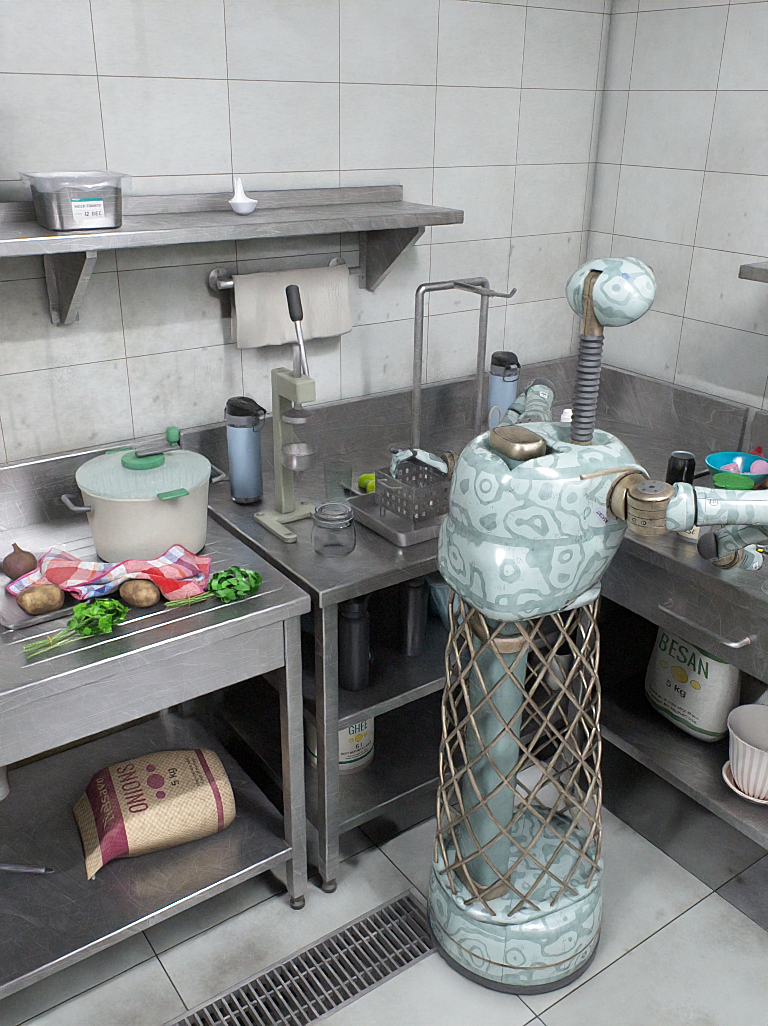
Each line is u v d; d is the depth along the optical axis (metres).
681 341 2.712
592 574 1.688
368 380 2.603
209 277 2.218
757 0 2.298
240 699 2.626
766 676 1.923
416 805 2.528
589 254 2.922
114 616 1.742
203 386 2.311
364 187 2.367
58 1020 1.923
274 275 2.236
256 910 2.192
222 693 2.603
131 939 2.111
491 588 1.618
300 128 2.225
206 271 2.211
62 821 2.173
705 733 2.292
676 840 2.422
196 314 2.234
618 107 2.707
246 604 1.818
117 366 2.164
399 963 2.087
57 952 1.839
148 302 2.155
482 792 1.902
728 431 2.615
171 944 2.100
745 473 2.345
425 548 2.059
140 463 1.920
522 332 2.887
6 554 2.002
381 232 2.373
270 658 1.877
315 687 2.168
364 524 2.158
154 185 2.070
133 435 2.247
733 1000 1.990
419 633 2.271
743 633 1.946
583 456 1.594
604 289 1.551
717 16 2.394
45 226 1.815
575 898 1.989
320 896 2.233
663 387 2.766
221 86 2.081
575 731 2.464
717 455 2.420
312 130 2.245
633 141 2.691
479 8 2.399
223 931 2.135
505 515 1.577
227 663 1.818
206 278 2.218
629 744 2.310
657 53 2.561
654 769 2.256
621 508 1.600
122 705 1.708
